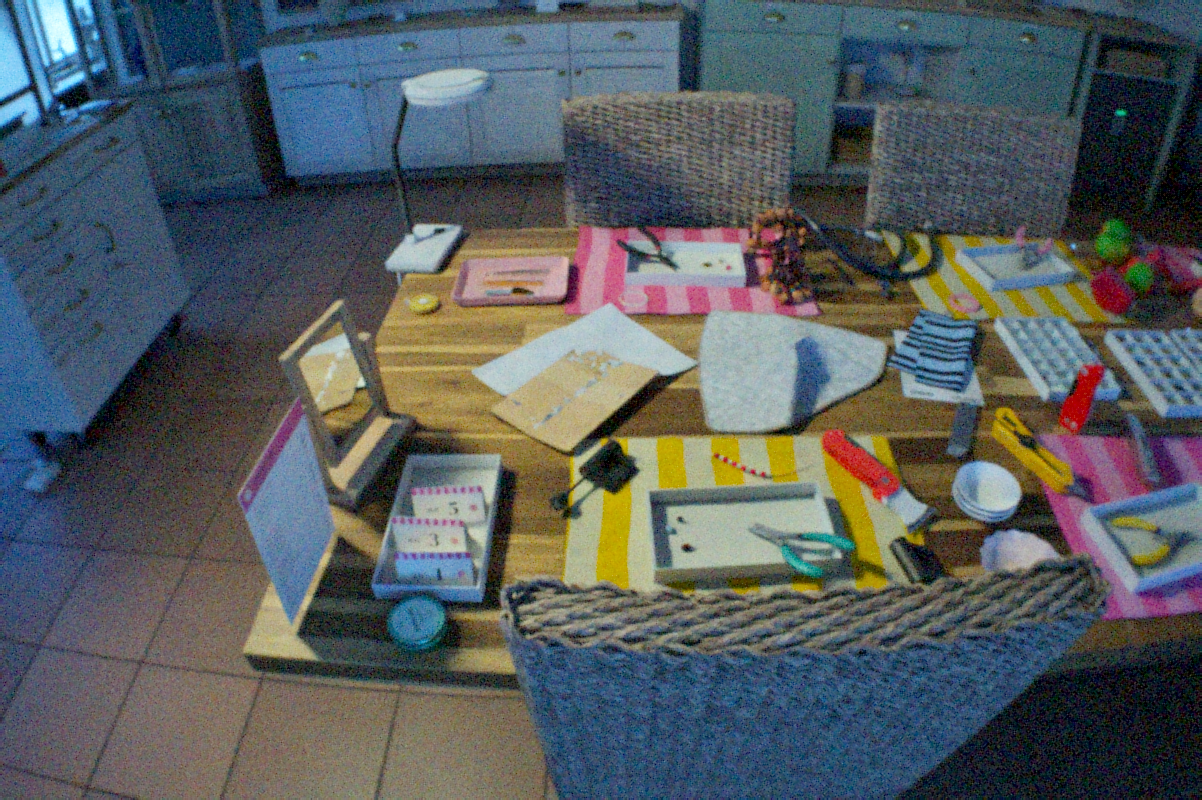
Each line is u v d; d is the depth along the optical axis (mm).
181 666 1553
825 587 812
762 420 1028
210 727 1435
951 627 488
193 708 1469
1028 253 1371
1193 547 802
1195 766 1234
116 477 2053
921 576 785
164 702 1476
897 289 1312
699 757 654
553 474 972
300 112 3449
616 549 870
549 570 849
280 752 1399
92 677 1512
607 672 519
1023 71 3038
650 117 1444
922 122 1410
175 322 2648
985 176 1461
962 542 851
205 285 2963
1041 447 939
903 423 1026
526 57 3275
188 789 1318
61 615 1647
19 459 2121
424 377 1144
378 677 766
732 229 1497
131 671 1533
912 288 1314
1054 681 1449
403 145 3557
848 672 498
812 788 795
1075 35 2896
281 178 3833
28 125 2113
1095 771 1271
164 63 3188
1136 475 916
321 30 3269
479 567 850
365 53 3266
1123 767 1266
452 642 774
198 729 1429
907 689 535
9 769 1303
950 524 875
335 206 3517
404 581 822
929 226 1481
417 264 1385
